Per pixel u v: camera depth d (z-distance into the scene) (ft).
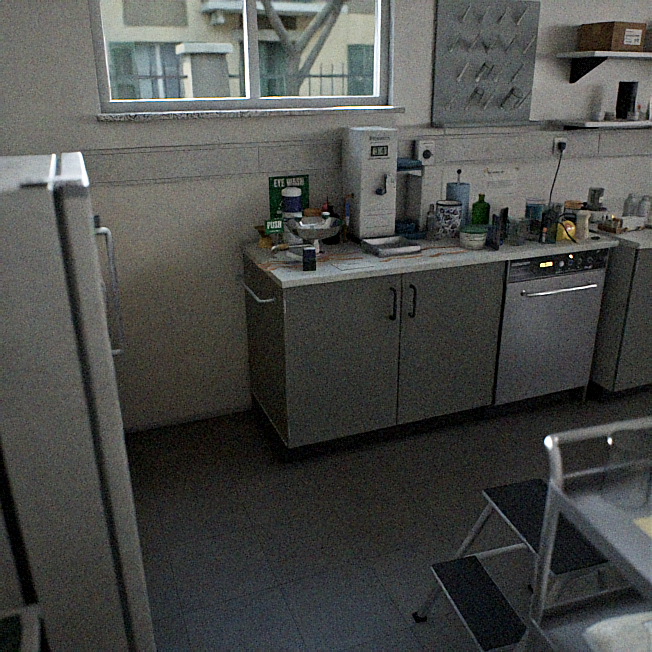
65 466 4.083
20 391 3.812
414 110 10.135
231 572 7.213
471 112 10.452
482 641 5.338
